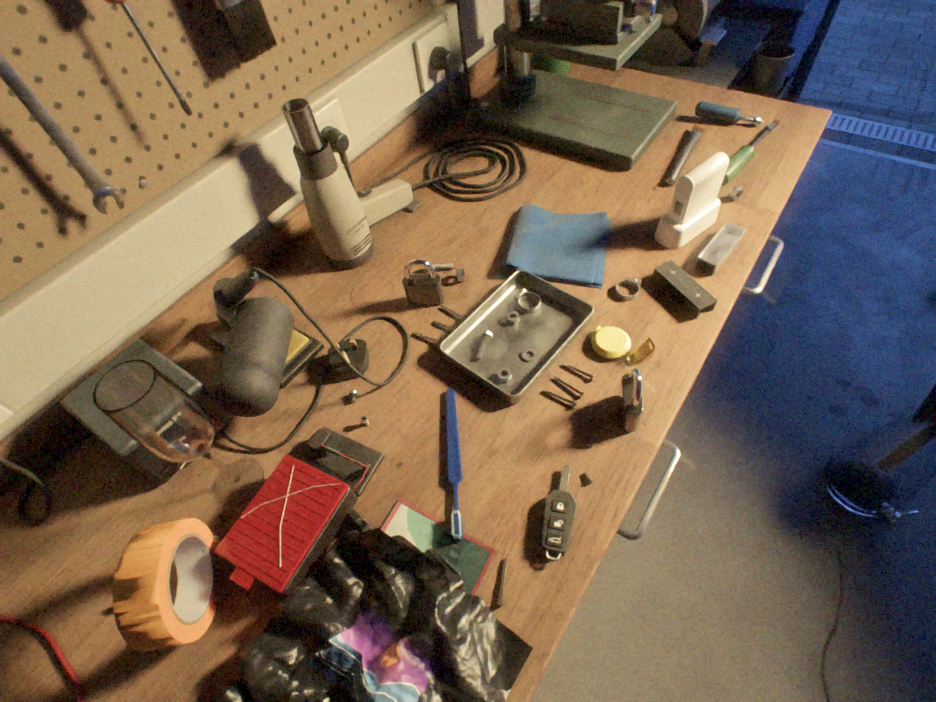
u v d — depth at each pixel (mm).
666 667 1206
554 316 706
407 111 960
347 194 720
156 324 707
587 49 801
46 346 573
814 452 1476
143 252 618
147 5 536
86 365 663
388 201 827
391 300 757
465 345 691
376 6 774
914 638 1194
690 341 665
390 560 513
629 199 840
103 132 550
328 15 714
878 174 2145
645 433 595
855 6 3027
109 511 601
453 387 657
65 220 555
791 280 1856
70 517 601
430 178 915
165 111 593
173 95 592
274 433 642
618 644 1243
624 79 1063
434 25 862
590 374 649
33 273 551
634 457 579
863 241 1934
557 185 879
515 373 657
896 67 2606
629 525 1404
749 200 811
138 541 468
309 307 764
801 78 2060
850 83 2560
